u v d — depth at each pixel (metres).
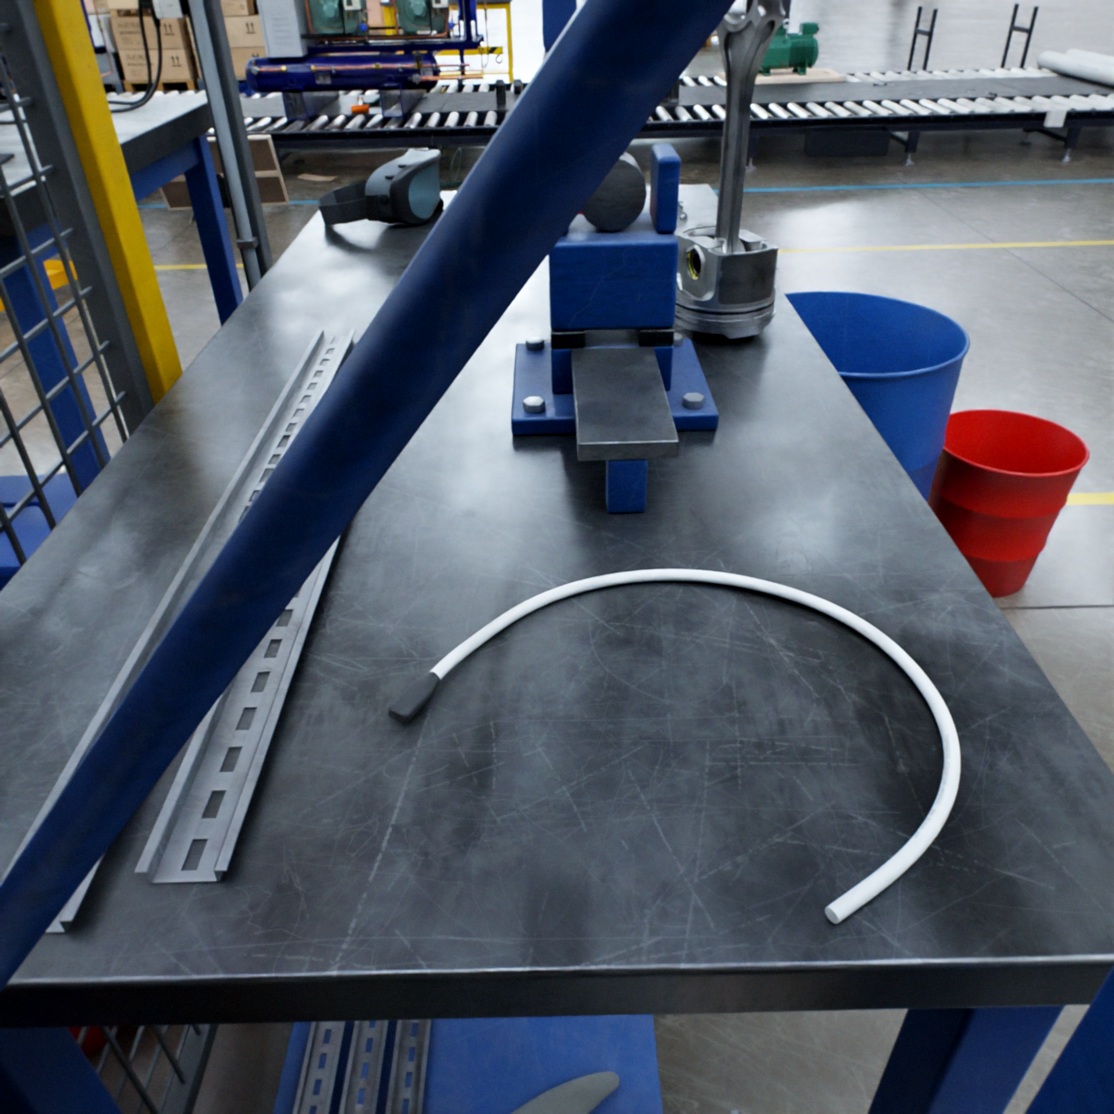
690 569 0.504
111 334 0.814
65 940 0.323
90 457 1.082
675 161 0.590
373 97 5.941
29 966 0.315
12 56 0.687
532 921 0.325
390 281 0.949
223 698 0.418
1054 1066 0.264
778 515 0.548
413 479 0.596
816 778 0.377
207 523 0.542
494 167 0.099
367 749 0.397
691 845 0.351
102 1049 1.083
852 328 1.681
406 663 0.443
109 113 0.776
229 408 0.695
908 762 0.383
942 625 0.458
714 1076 1.041
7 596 0.498
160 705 0.143
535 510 0.560
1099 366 2.694
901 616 0.465
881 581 0.490
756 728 0.402
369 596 0.490
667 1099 1.022
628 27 0.090
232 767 0.390
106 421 2.539
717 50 10.455
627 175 0.602
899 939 0.316
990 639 0.448
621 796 0.371
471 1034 0.923
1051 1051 1.055
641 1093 0.872
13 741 0.406
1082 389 2.563
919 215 4.174
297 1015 0.322
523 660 0.443
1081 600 1.760
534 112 0.096
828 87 5.829
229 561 0.129
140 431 0.666
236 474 0.592
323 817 0.366
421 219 1.134
